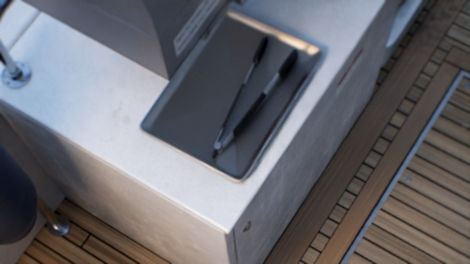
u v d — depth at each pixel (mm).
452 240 1808
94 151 1277
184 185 1241
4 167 1176
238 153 1250
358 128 1925
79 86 1320
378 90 1955
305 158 1547
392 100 1943
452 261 1791
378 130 1919
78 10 1043
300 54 1300
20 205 1269
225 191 1232
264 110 1271
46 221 1904
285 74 1290
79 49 1345
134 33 999
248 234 1438
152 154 1265
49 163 1614
